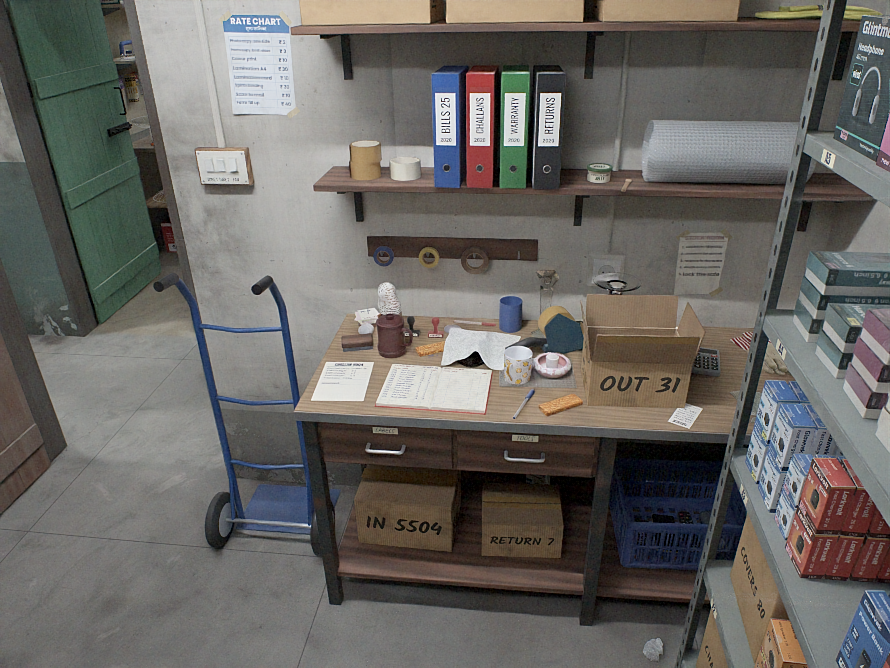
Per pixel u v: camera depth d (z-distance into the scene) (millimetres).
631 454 2478
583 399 1825
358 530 2210
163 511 2596
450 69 1783
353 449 1869
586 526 2283
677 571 2100
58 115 3576
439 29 1623
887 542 1155
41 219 3572
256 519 2538
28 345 2714
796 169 1219
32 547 2434
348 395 1862
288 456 2677
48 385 3437
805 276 1276
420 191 1865
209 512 2329
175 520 2552
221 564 2354
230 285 2332
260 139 2071
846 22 1518
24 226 3605
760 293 2121
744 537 1589
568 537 2240
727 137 1731
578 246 2118
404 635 2085
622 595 2031
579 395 1843
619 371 1737
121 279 4208
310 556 2381
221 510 2371
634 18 1573
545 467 1821
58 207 3638
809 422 1273
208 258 2292
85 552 2410
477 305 2258
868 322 1030
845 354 1115
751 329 2164
